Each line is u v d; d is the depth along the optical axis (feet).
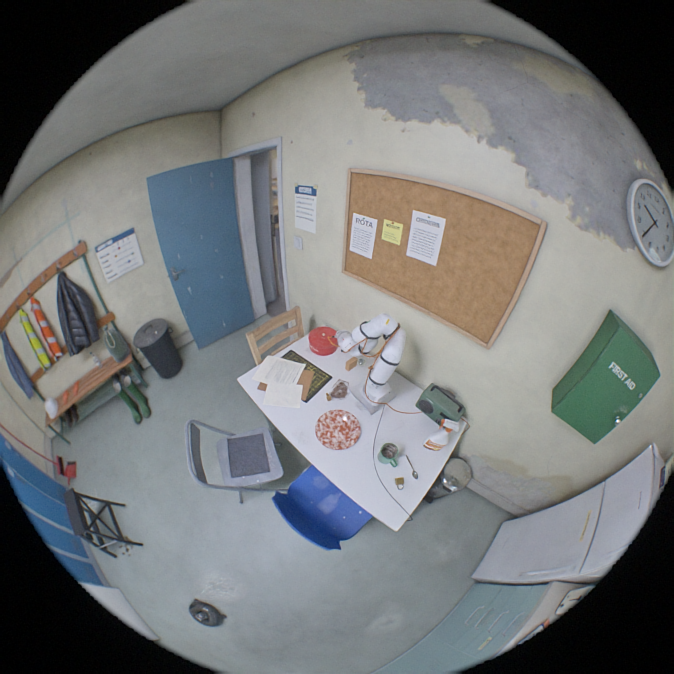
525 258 1.946
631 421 0.967
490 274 2.384
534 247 1.784
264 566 2.908
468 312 2.856
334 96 2.324
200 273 6.453
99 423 4.497
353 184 3.114
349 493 2.738
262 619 1.628
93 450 3.657
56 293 2.819
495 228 2.061
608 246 1.018
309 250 4.722
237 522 3.681
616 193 0.606
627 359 0.913
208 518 3.575
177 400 6.037
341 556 3.303
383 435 3.489
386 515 2.463
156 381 6.439
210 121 4.229
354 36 1.159
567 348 1.906
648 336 0.715
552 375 2.189
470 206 2.147
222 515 3.734
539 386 2.404
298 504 3.151
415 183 2.471
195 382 6.679
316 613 2.000
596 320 1.453
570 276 1.597
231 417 5.913
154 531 2.734
